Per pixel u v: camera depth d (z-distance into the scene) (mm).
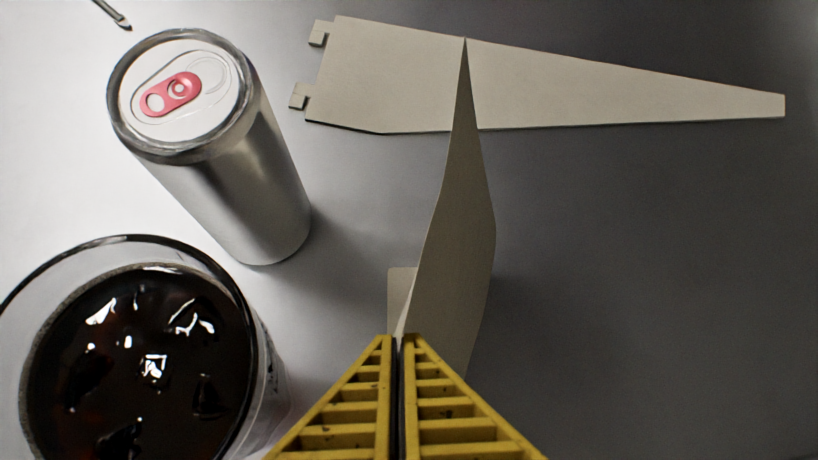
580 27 402
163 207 357
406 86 382
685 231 353
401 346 144
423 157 369
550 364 327
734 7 409
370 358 139
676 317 336
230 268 344
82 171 364
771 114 377
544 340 331
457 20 404
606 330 333
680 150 371
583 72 387
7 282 340
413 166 367
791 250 350
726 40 399
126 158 367
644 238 352
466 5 408
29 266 344
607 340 331
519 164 368
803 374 326
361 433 108
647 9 408
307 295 339
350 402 118
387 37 395
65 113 378
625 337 332
